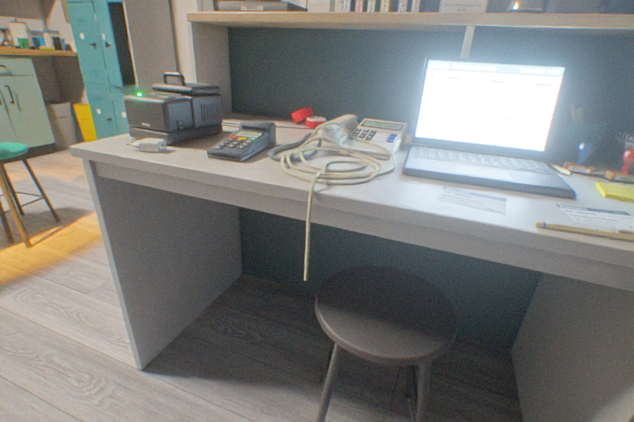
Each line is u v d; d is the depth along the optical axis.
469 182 0.628
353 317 0.710
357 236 1.275
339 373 1.114
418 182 0.630
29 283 1.453
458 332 1.274
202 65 1.069
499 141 0.774
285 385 1.063
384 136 0.824
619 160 0.767
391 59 0.998
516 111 0.754
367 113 1.086
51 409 0.953
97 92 2.832
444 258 1.180
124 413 0.954
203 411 0.971
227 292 1.467
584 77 0.850
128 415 0.949
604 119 0.867
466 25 0.750
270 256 1.474
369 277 0.844
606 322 0.668
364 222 0.587
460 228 0.497
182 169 0.653
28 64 2.845
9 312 1.290
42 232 1.854
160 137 0.777
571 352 0.781
